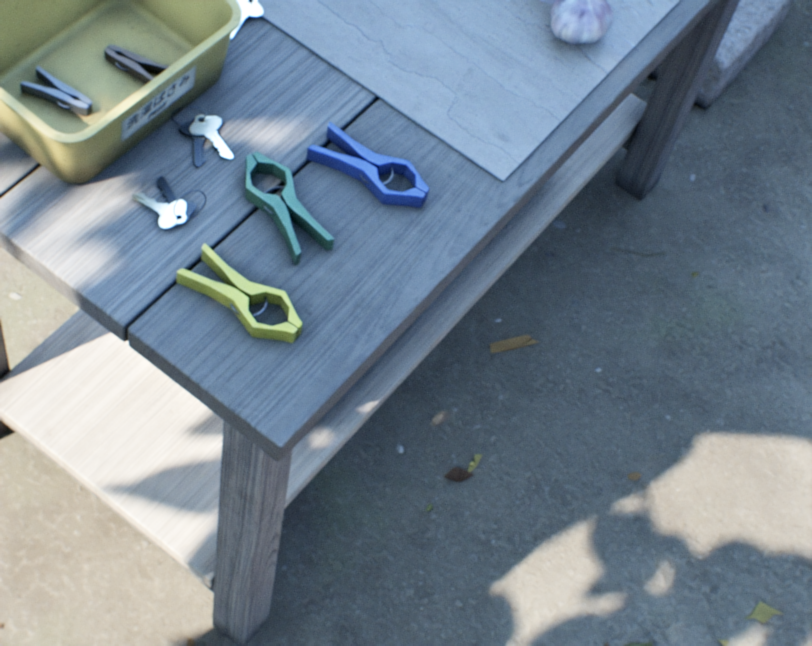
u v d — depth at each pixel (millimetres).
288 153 1266
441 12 1370
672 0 1416
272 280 1196
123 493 1548
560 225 1950
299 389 1147
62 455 1562
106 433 1581
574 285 1906
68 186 1220
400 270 1217
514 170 1287
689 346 1878
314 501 1701
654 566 1712
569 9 1342
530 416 1796
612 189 1996
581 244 1941
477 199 1265
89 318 1653
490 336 1849
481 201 1265
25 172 1222
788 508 1774
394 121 1299
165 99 1226
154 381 1621
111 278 1178
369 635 1626
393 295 1203
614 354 1858
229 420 1146
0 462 1678
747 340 1894
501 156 1290
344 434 1616
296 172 1262
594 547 1715
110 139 1195
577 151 1867
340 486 1715
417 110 1305
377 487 1721
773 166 2053
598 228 1959
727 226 1988
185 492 1557
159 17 1315
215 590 1520
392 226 1239
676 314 1902
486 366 1825
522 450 1770
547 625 1658
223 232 1215
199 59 1226
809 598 1715
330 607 1637
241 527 1348
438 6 1374
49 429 1575
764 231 1991
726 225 1988
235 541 1383
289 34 1333
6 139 1237
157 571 1634
